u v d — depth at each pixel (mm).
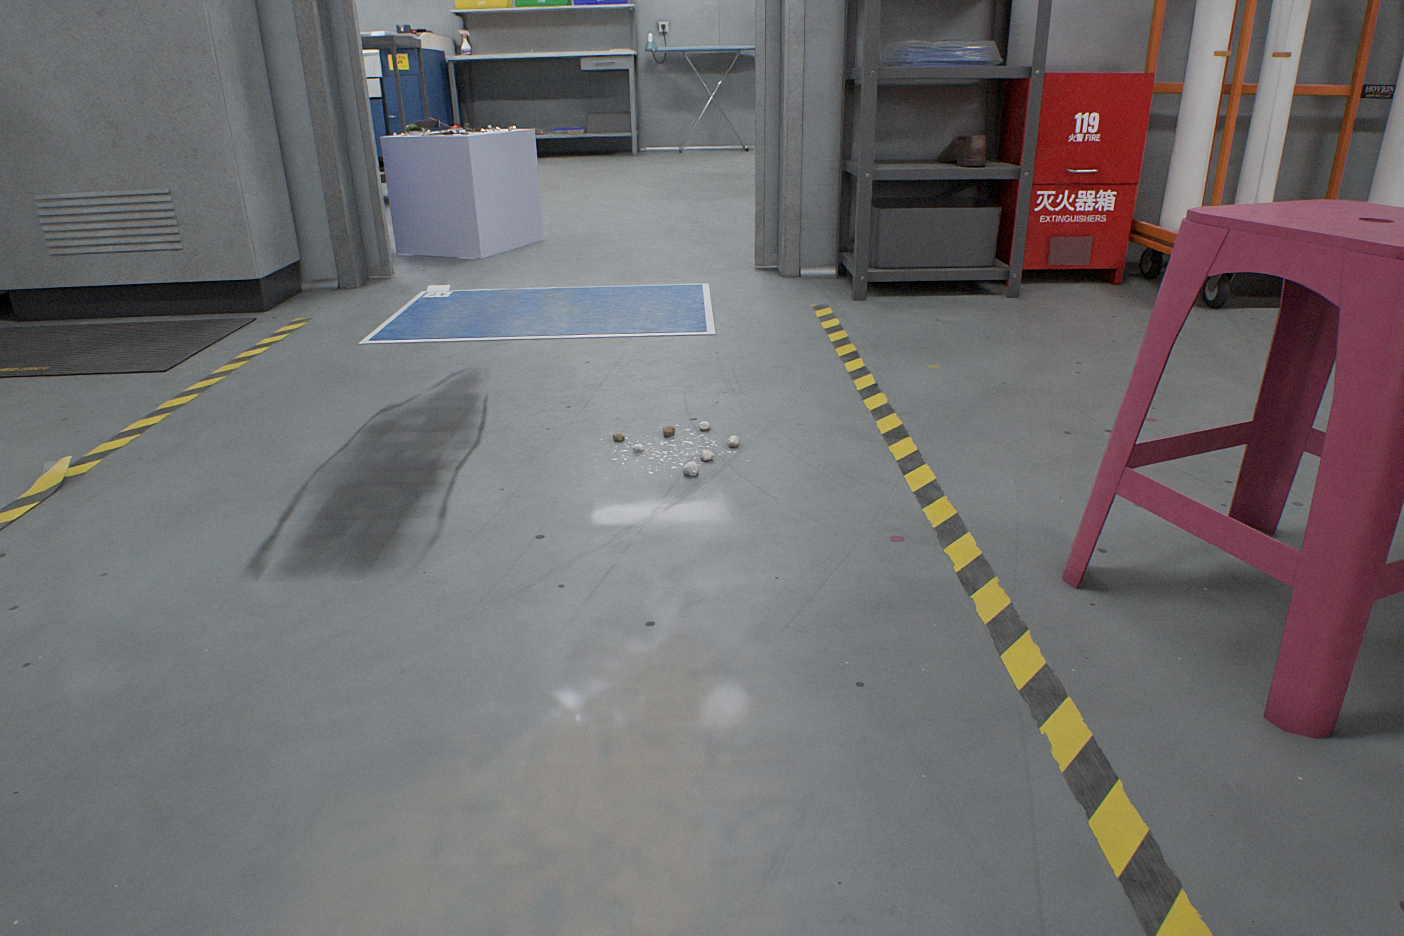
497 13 7744
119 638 1035
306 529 1289
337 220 2762
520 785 809
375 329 2339
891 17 2556
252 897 695
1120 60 2609
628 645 1010
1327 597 802
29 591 1136
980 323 2283
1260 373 1874
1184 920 657
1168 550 1181
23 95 2285
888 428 1612
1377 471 761
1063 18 2561
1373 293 741
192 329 2387
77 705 919
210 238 2453
